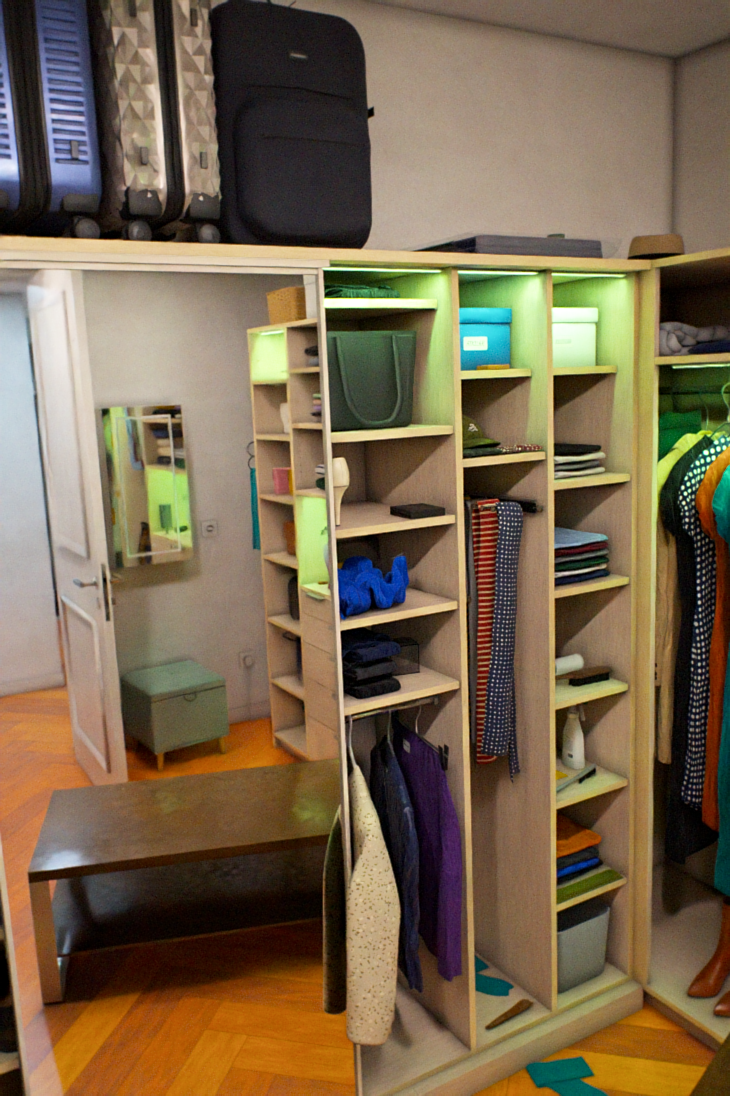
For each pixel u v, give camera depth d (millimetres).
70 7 1670
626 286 2457
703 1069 2526
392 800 2328
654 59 2937
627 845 2718
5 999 2055
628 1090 2463
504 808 2712
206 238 1871
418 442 2351
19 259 1647
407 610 2220
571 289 2629
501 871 2764
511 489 2504
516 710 2606
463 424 2401
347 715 2292
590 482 2460
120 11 1717
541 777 2549
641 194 2984
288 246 2045
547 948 2622
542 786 2550
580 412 2660
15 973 1816
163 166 1789
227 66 1921
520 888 2694
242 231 1989
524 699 2569
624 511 2563
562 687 2622
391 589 2198
